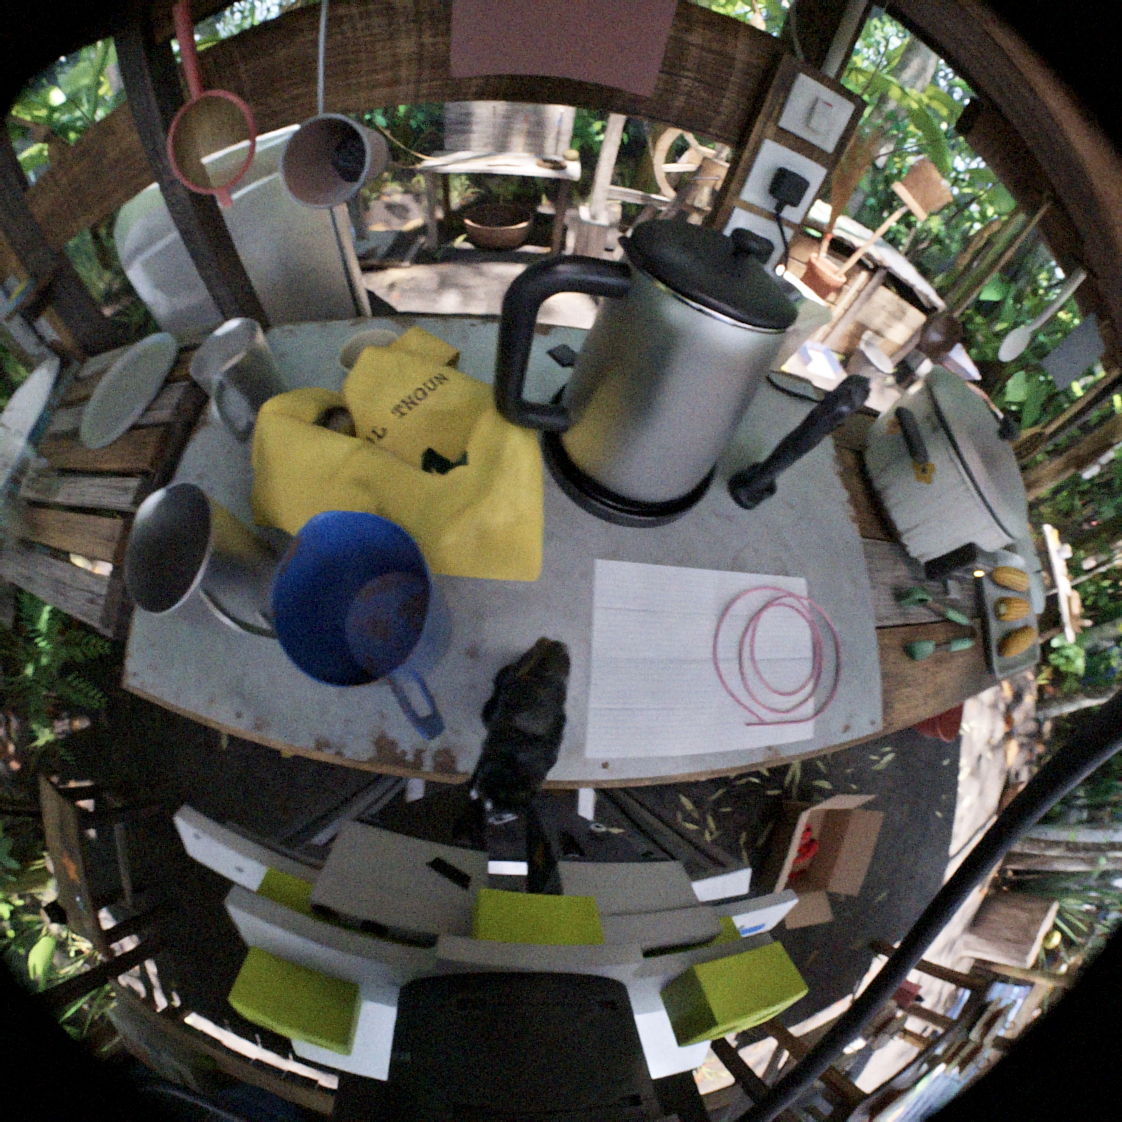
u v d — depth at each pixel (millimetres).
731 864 262
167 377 339
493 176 2010
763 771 995
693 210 1420
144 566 194
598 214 1488
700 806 946
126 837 563
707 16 111
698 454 274
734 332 177
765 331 174
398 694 184
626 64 131
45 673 624
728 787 973
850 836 779
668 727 293
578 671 304
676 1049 147
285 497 266
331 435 266
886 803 949
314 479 258
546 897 66
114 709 753
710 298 166
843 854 757
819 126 172
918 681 330
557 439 354
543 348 429
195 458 329
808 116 171
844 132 173
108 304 1151
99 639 819
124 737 729
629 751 283
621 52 122
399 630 295
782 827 893
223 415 270
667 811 936
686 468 289
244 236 594
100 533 251
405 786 893
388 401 311
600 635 316
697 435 253
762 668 319
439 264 1701
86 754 623
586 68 138
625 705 297
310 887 60
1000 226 962
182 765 765
